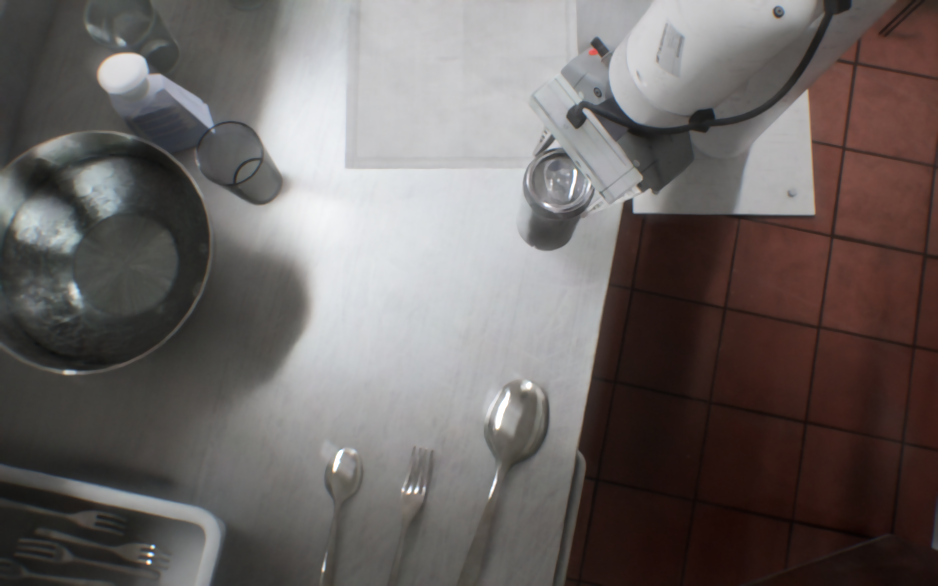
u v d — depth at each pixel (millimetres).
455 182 893
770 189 1780
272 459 842
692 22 439
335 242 881
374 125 903
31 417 847
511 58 917
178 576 817
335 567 824
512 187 893
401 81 912
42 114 904
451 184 893
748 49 433
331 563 818
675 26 453
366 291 872
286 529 830
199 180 892
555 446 845
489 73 914
